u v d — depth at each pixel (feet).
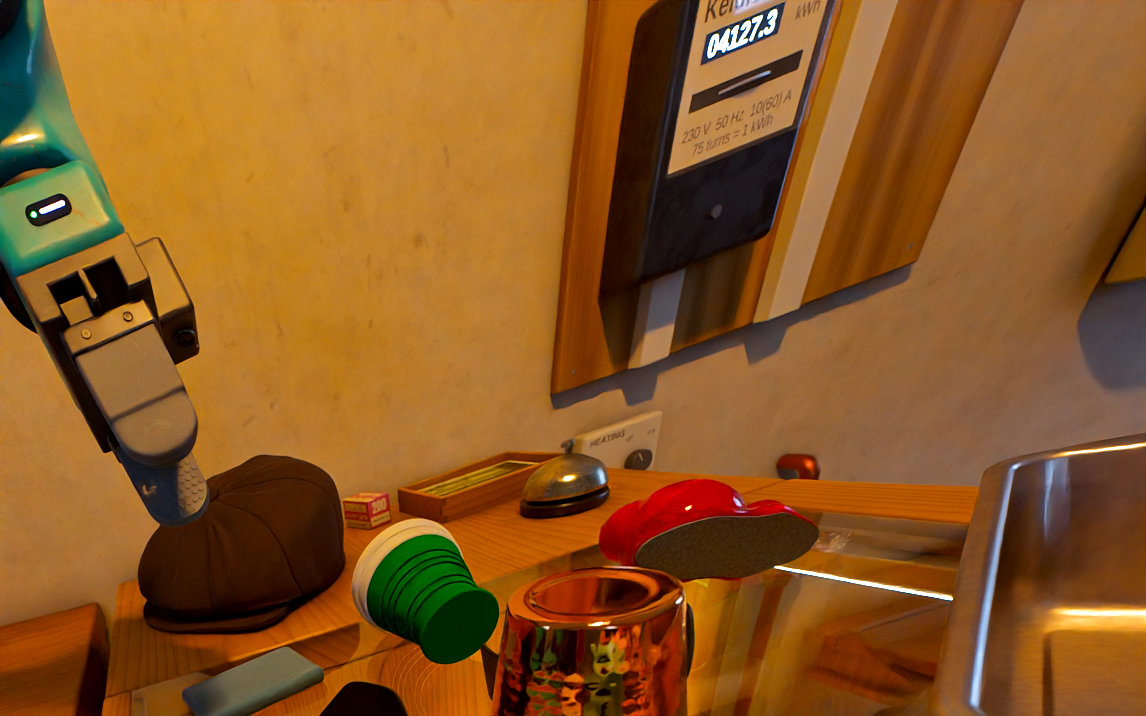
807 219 2.602
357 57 2.122
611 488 2.116
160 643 1.841
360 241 2.328
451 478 2.583
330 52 2.101
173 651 1.756
